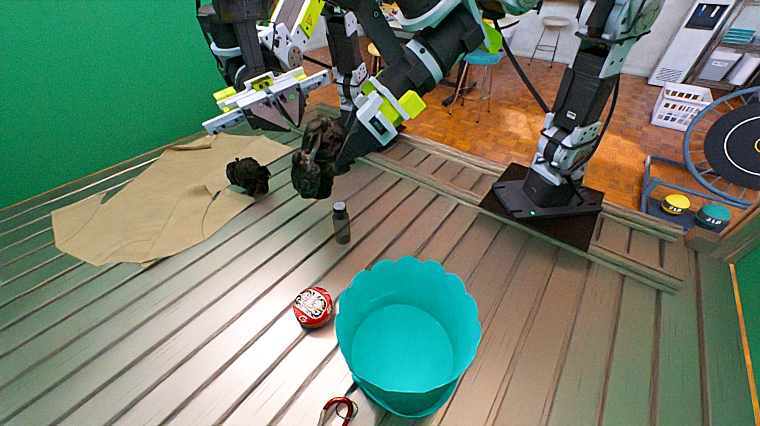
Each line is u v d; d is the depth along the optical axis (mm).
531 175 663
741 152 1853
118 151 851
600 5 415
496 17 358
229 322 507
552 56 4553
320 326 488
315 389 427
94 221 681
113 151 842
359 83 799
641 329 494
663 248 630
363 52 4938
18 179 716
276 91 428
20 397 418
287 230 664
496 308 535
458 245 648
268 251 619
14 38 628
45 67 678
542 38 4512
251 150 909
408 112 313
